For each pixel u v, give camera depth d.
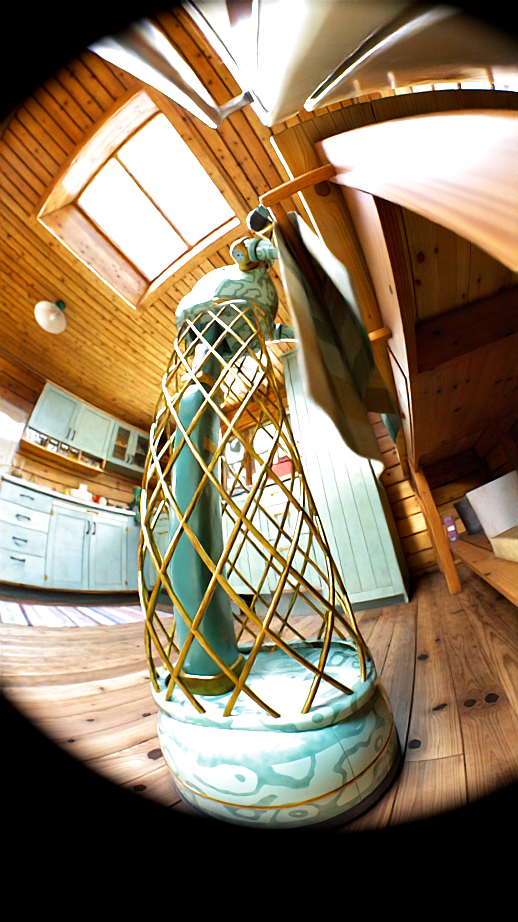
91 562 1.169
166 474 0.327
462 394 0.507
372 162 0.103
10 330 1.027
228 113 0.134
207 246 1.274
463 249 0.311
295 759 0.079
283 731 0.114
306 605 1.103
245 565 1.309
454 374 0.426
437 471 1.553
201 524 0.358
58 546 0.979
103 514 1.476
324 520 1.268
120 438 2.402
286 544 1.279
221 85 0.471
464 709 0.161
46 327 1.092
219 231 1.377
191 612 0.262
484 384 0.490
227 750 0.079
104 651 0.406
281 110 0.118
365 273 0.340
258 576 1.243
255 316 0.647
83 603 0.939
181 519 0.280
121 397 2.201
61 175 0.489
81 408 1.785
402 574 1.007
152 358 1.913
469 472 1.517
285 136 0.161
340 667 0.258
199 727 0.105
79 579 1.003
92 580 1.094
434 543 1.323
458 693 0.210
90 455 1.776
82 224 0.957
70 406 1.666
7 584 0.479
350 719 0.135
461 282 0.371
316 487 1.383
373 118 0.148
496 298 0.394
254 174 0.967
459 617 0.546
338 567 1.109
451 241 0.299
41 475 1.312
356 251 0.306
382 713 0.154
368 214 0.194
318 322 0.233
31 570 0.686
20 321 1.034
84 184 0.770
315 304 0.264
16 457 1.105
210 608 0.280
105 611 0.895
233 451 12.369
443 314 0.434
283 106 0.107
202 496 0.390
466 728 0.116
